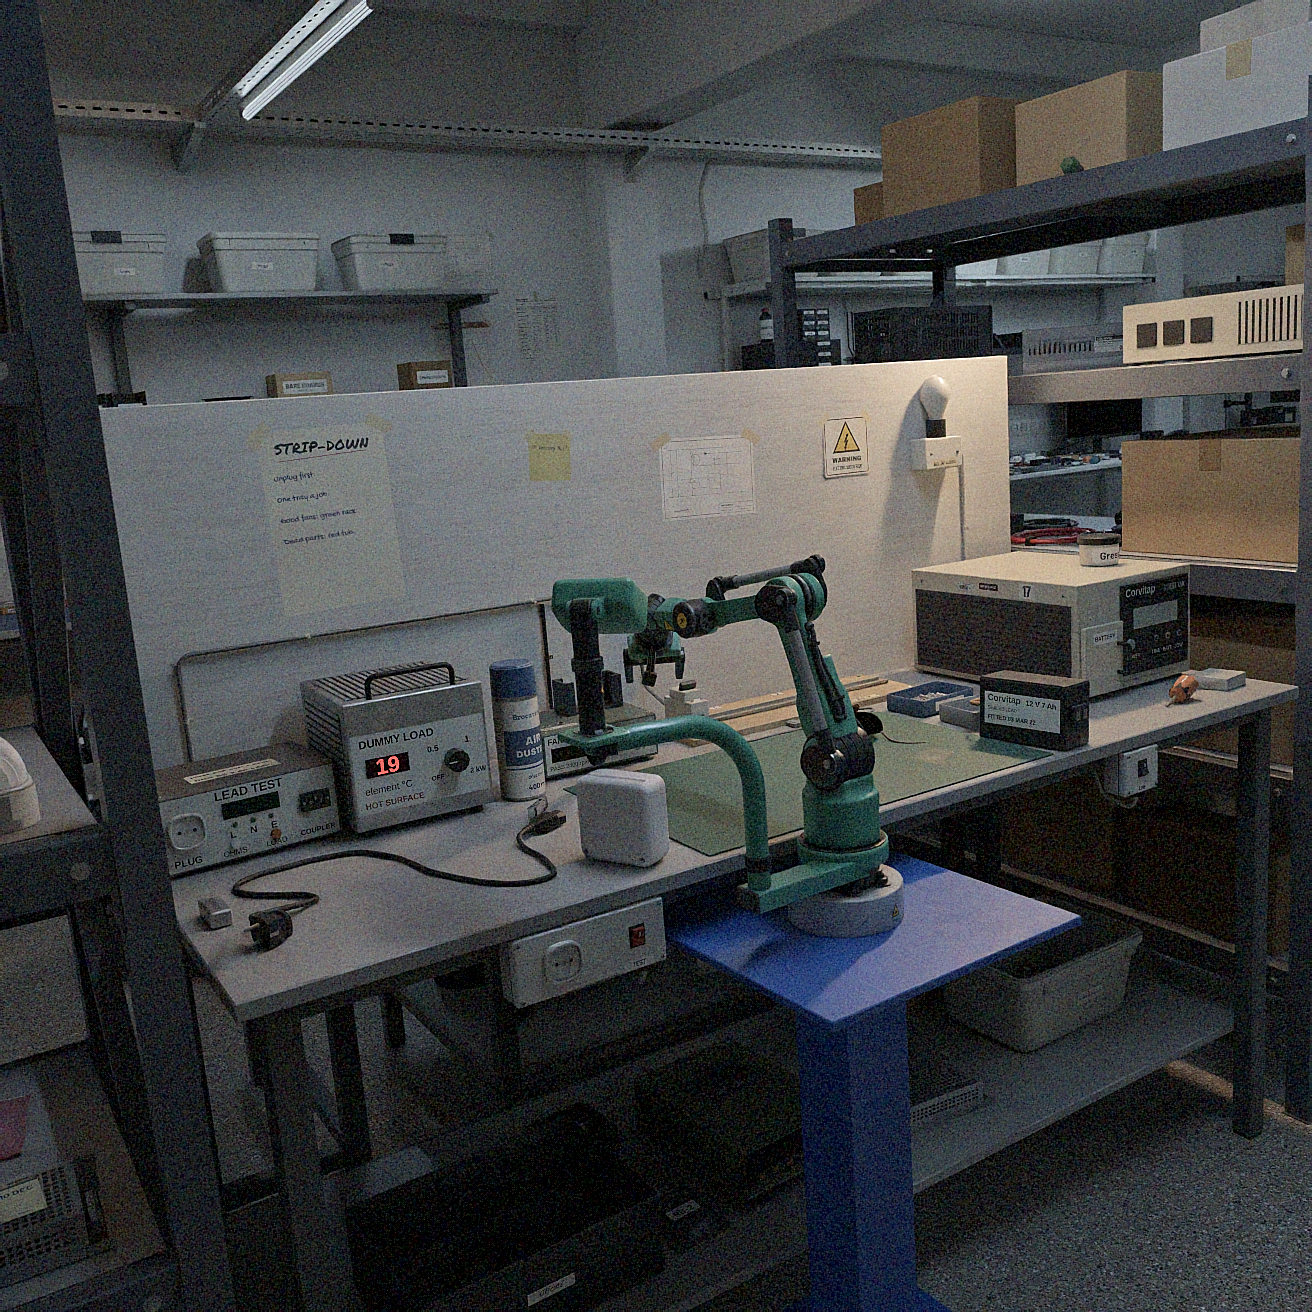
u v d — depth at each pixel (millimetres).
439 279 4681
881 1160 1595
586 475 2110
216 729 1838
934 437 2468
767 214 5809
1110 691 2172
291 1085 1321
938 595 2391
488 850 1639
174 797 1596
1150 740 1969
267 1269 1822
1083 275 6451
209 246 4269
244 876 1609
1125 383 2443
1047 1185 2236
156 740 1795
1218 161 2210
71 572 1122
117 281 4105
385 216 4872
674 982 2682
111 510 1134
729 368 5744
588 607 1300
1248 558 2351
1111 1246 2067
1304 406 2146
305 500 1865
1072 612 2131
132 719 1165
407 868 1595
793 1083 2036
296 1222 1342
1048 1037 2265
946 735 2012
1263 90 2182
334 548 1896
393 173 4868
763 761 1941
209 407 1778
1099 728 1999
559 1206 1914
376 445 1912
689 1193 1916
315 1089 2352
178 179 4464
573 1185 1961
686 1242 1804
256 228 4624
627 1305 1696
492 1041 2329
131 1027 1613
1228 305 2319
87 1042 1733
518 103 5103
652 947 1507
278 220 4662
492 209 5099
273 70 3635
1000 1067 2218
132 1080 1584
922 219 2820
